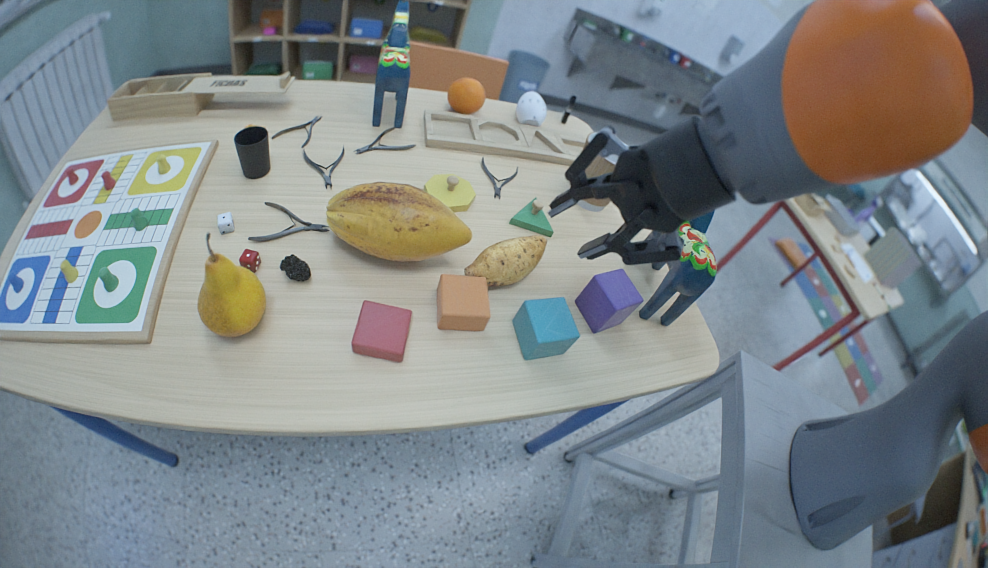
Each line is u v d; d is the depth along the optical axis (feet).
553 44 7.327
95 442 1.718
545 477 3.193
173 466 2.026
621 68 6.640
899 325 8.935
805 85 0.468
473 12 6.399
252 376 0.946
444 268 1.454
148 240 1.006
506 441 3.325
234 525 2.015
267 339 1.036
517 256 1.401
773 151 0.576
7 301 0.508
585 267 1.716
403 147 1.843
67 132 2.444
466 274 1.382
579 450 3.099
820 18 0.411
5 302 0.498
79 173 0.993
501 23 6.718
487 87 3.552
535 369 1.294
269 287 1.148
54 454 1.334
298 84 2.023
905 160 0.385
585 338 1.451
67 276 0.723
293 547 2.114
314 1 5.227
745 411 1.445
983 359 0.515
